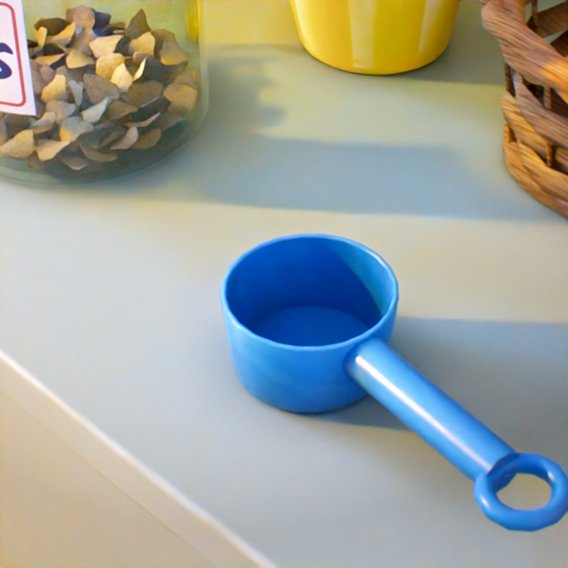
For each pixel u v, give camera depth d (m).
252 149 0.571
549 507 0.375
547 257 0.509
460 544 0.401
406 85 0.605
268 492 0.422
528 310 0.486
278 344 0.431
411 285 0.500
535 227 0.523
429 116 0.586
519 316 0.483
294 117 0.588
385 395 0.419
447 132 0.576
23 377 0.469
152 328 0.486
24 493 0.551
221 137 0.578
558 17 0.576
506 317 0.483
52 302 0.498
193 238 0.526
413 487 0.421
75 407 0.455
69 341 0.481
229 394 0.458
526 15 0.650
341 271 0.477
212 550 0.419
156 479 0.429
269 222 0.532
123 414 0.452
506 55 0.513
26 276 0.510
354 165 0.560
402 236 0.522
